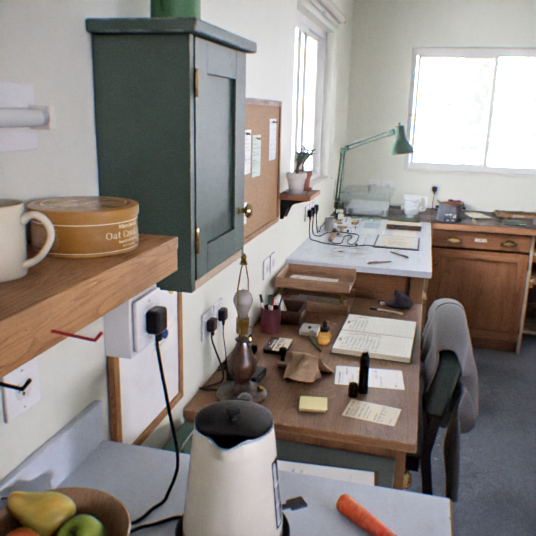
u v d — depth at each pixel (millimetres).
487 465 2736
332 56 3684
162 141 1086
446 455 2022
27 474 973
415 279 2709
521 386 3553
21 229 745
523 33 4106
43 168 973
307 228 3322
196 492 866
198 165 1116
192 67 1053
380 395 1789
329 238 3228
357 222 3776
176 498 1041
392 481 1438
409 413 1686
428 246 3197
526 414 3218
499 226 3844
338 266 2773
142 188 1118
